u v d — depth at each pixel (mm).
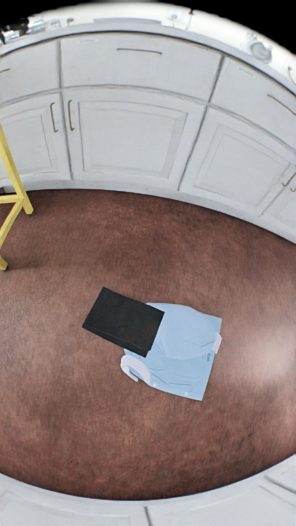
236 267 771
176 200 879
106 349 618
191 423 548
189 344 610
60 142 518
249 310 705
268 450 489
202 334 627
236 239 832
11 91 236
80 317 646
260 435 521
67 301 661
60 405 543
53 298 660
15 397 532
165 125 434
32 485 408
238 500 268
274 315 709
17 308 637
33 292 662
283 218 690
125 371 590
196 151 516
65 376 577
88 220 787
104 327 639
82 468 467
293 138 268
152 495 435
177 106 347
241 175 557
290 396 580
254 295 732
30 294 658
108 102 363
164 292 699
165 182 701
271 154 399
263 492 254
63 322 636
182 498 417
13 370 563
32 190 851
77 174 690
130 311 652
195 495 423
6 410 510
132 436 525
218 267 759
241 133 375
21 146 504
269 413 556
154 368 595
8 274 678
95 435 518
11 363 570
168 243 775
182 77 230
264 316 702
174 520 251
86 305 661
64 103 350
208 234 818
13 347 590
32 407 529
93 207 817
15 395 534
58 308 650
